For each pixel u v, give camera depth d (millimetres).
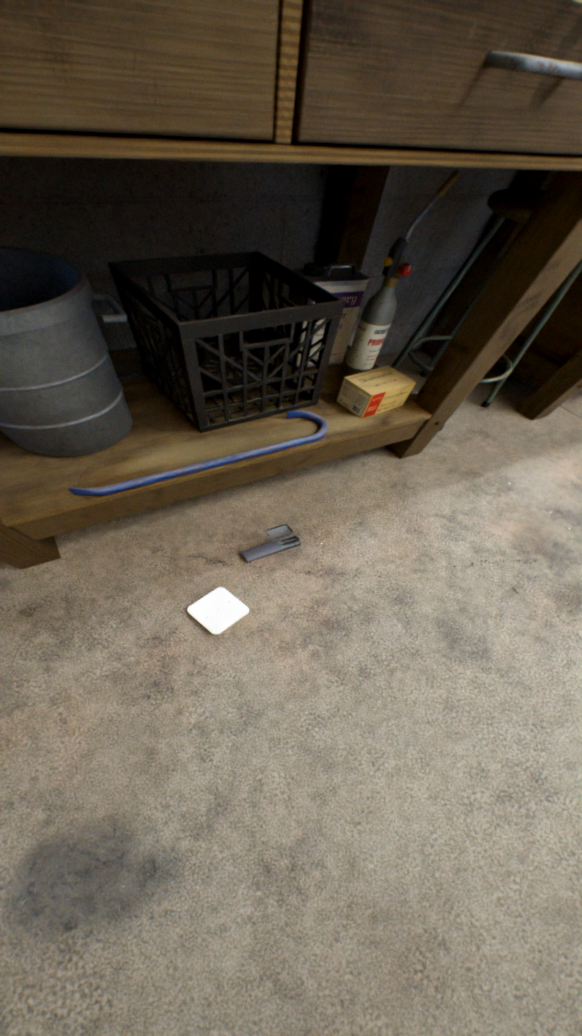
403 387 804
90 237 721
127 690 633
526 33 284
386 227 953
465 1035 436
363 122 294
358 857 525
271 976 451
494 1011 449
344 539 871
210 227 790
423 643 729
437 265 1137
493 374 1415
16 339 438
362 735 621
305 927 479
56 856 500
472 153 354
